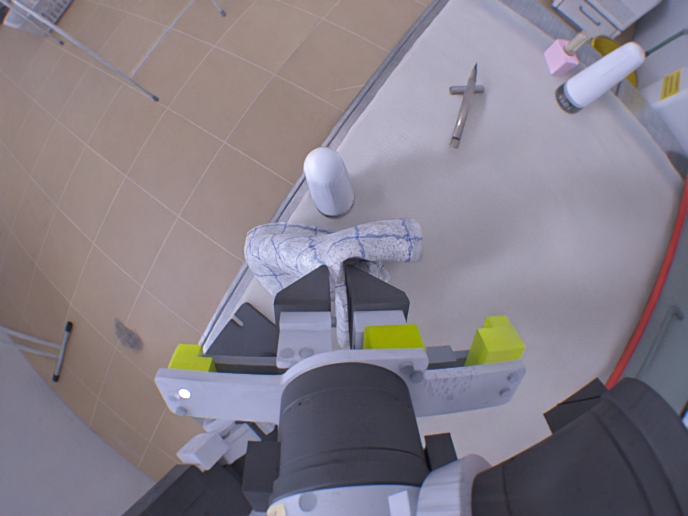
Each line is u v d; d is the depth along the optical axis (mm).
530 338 370
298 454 92
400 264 368
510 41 355
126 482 1118
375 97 361
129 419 1235
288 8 1163
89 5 1153
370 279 183
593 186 361
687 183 325
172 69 1175
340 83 1177
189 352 145
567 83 324
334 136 366
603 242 364
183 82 1177
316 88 1178
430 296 368
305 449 92
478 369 132
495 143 361
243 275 373
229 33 1168
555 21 354
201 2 1160
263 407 132
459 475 60
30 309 1219
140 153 1189
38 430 961
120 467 1173
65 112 1181
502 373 132
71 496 820
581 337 368
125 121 1184
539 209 364
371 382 113
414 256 217
